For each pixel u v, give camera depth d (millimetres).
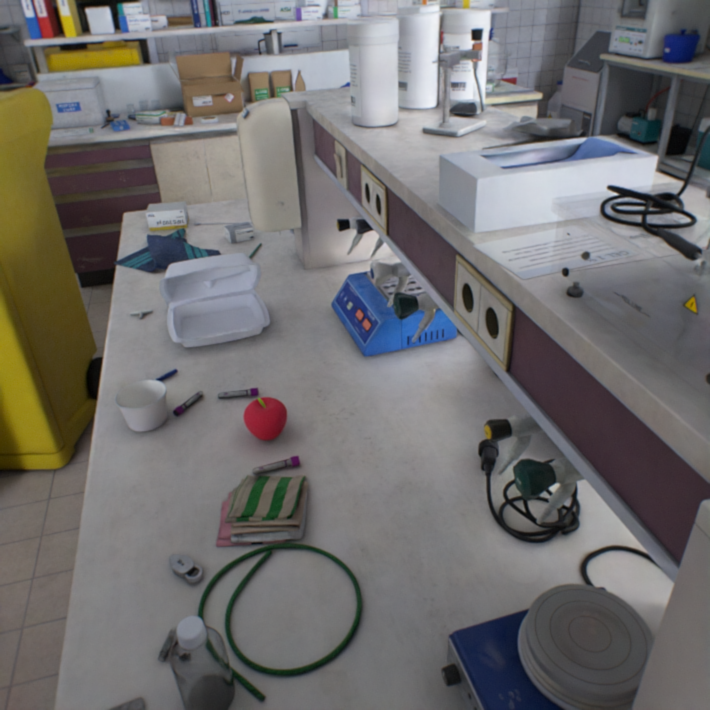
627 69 5566
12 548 2160
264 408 1143
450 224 801
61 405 2535
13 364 2236
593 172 769
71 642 831
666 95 5659
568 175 762
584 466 607
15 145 2223
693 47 4681
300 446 1150
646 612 832
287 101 1601
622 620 706
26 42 3599
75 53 3874
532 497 680
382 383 1311
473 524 974
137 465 1125
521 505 1003
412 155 1088
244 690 765
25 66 5527
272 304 1641
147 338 1516
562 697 661
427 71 1383
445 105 1186
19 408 2335
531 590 868
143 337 1521
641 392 486
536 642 688
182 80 4001
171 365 1407
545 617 714
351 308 1491
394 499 1027
